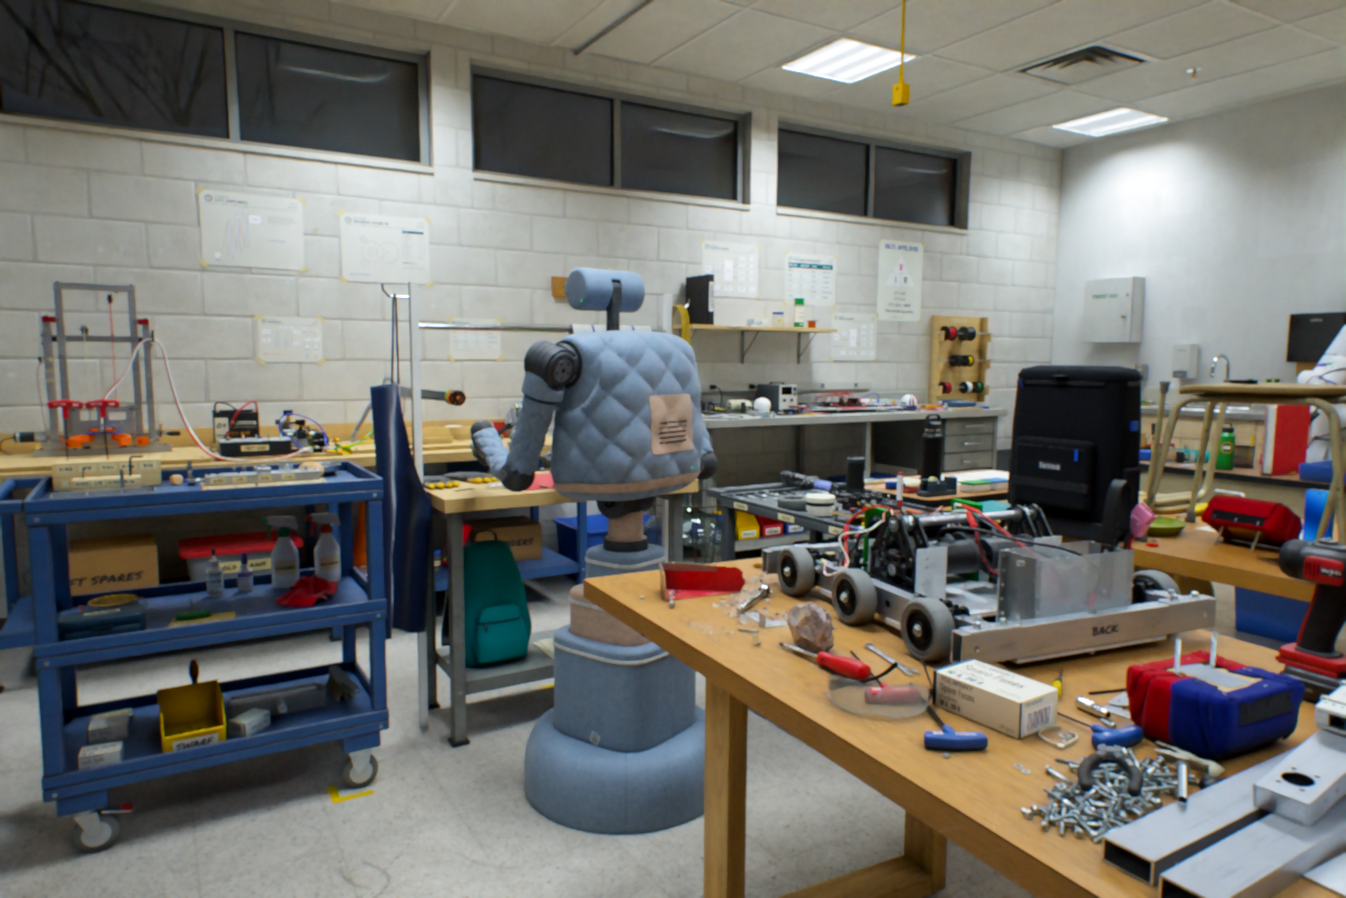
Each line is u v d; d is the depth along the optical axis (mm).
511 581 2946
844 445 6094
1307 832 875
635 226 5097
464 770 2592
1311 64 5015
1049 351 7140
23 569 3758
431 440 4030
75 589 3427
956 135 6366
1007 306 6827
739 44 4692
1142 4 4164
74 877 2068
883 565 1673
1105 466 2323
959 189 6551
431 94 4445
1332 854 876
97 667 3437
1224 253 5984
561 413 2290
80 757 2157
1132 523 1529
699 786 2325
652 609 1704
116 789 2480
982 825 928
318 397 4293
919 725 1175
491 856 2150
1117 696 1270
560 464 2313
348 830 2266
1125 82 5321
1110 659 1442
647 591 1835
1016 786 1011
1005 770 1050
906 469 6428
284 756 2680
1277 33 4540
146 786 2496
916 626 1422
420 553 2769
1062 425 2414
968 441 5708
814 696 1272
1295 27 4447
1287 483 3556
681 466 2369
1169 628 1498
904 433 5885
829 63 4978
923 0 4114
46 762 2067
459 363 4637
